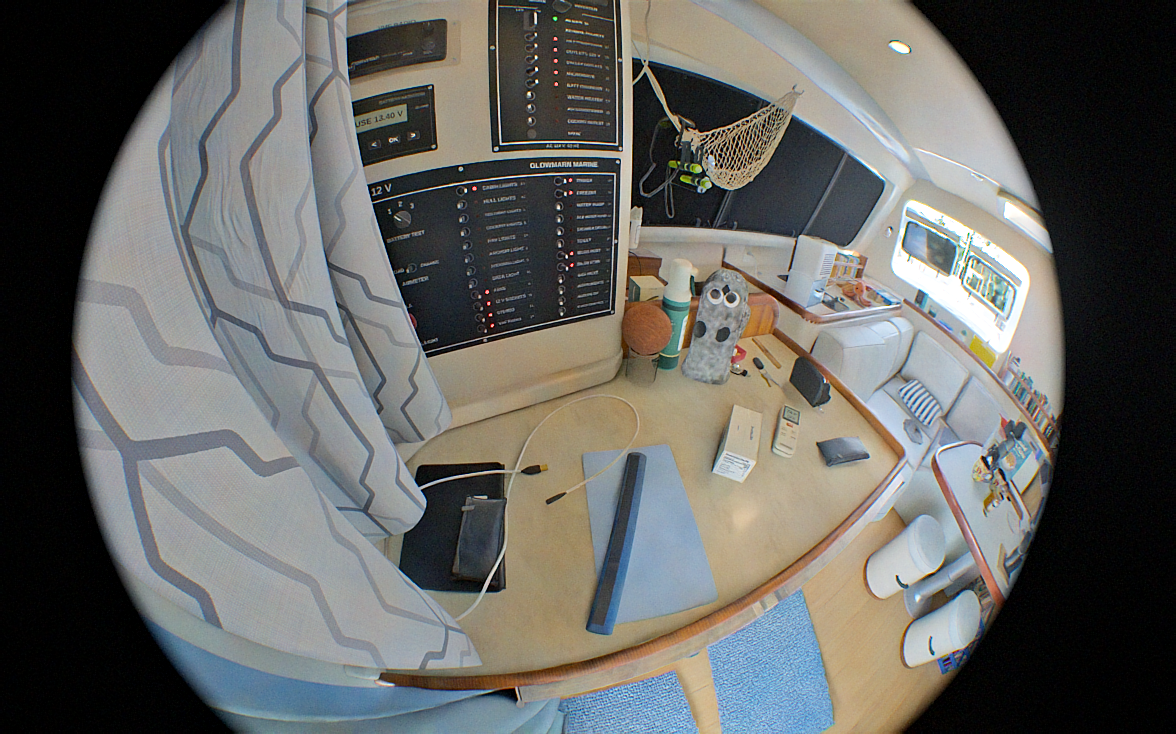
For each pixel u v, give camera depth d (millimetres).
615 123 390
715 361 635
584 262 518
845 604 691
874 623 526
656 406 618
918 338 1157
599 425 581
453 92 286
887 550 688
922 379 1127
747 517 397
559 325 570
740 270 1456
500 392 590
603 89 348
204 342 56
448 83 275
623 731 497
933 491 710
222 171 75
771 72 602
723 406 608
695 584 321
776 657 618
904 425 992
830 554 326
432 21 187
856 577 775
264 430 89
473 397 578
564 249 490
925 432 934
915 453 833
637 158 1023
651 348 589
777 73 598
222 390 64
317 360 191
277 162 107
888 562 635
